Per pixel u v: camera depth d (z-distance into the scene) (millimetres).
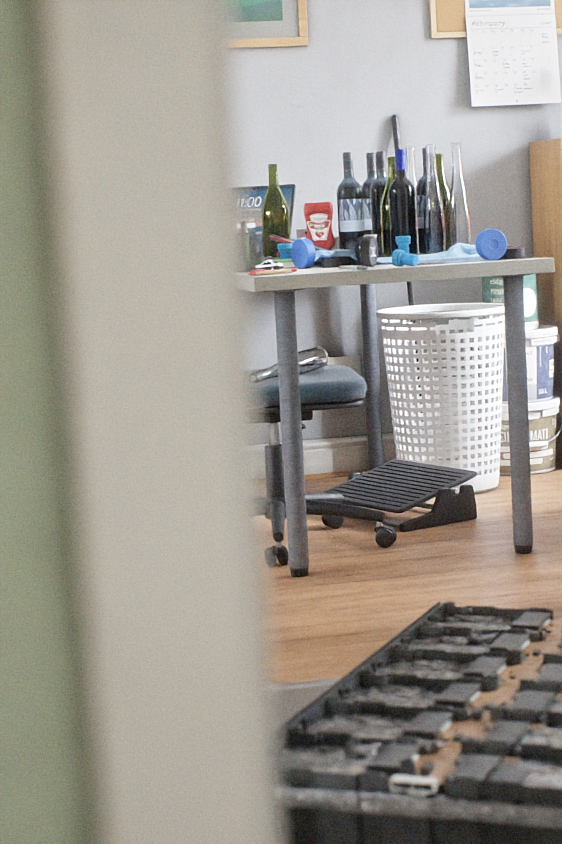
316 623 3773
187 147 577
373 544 4599
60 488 590
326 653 3518
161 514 585
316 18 5603
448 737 2483
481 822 2253
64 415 588
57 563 593
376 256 4316
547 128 5817
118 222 570
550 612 3147
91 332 571
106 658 584
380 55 5663
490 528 4729
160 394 582
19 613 592
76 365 572
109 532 580
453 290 5806
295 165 5640
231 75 626
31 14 571
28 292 581
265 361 5689
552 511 4927
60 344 585
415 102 5706
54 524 591
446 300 5804
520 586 4017
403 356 5225
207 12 577
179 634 593
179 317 583
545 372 5567
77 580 595
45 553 592
